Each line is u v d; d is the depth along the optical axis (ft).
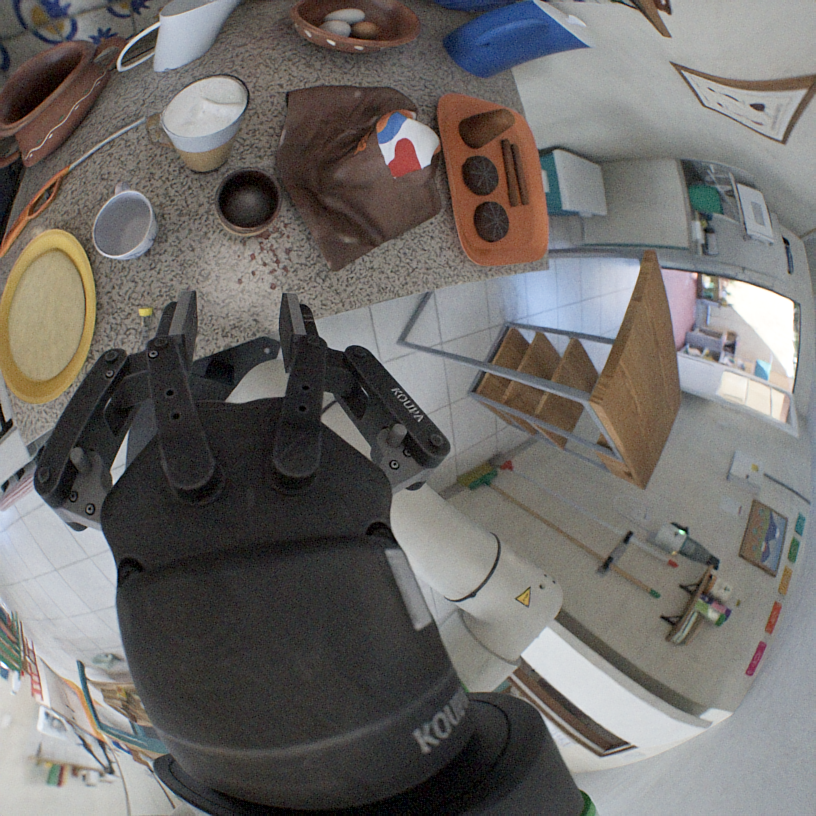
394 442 0.345
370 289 1.208
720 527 3.432
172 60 0.338
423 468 0.346
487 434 6.411
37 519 2.303
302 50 0.671
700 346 13.109
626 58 0.764
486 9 0.618
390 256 1.203
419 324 4.803
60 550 2.611
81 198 0.512
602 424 2.446
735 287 11.279
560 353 6.976
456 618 1.197
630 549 3.928
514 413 4.747
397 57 0.854
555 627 2.692
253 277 0.974
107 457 0.242
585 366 4.894
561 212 4.793
